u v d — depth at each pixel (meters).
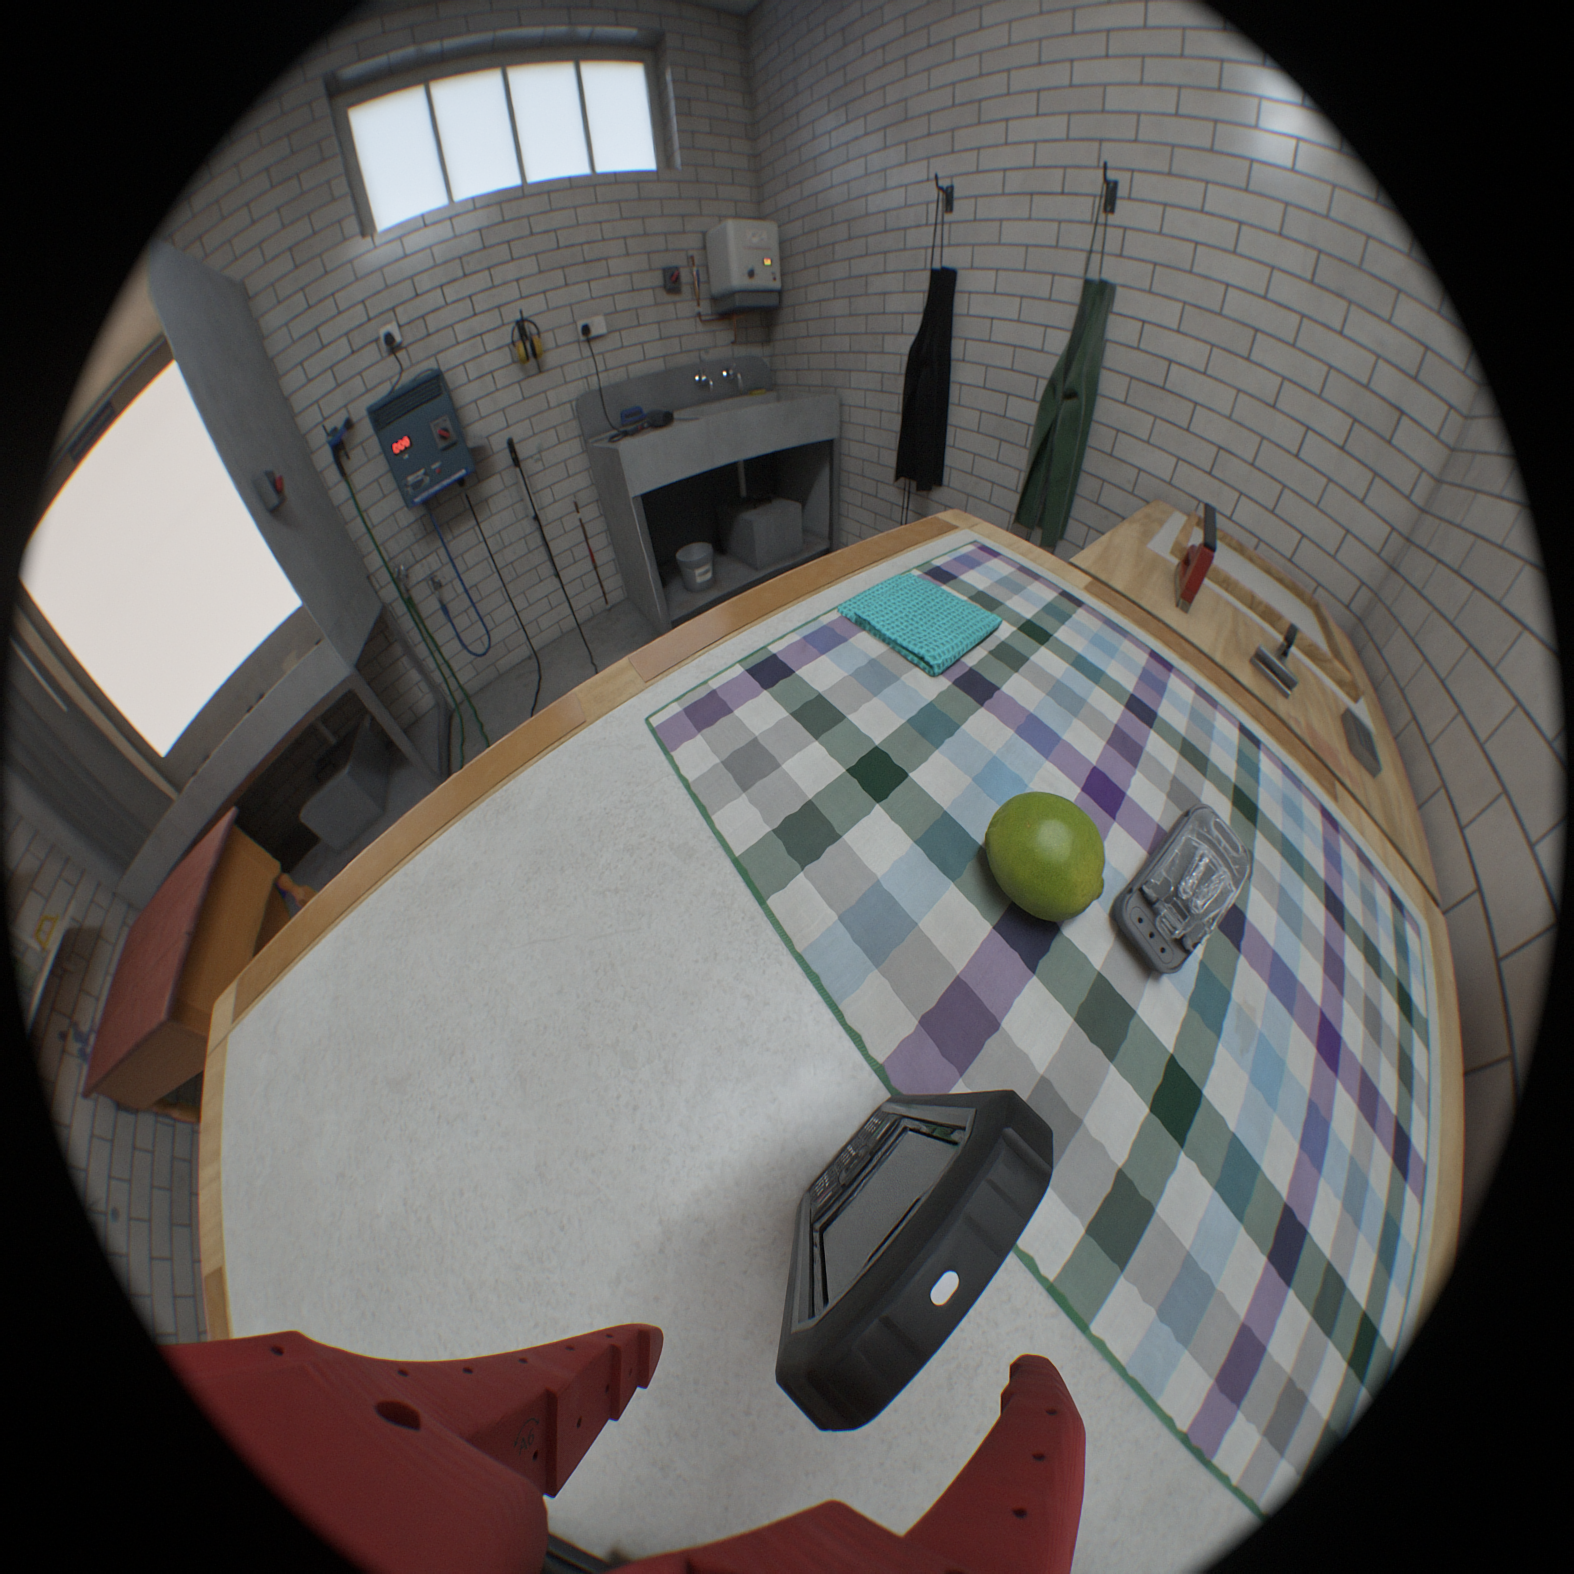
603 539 2.022
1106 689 0.286
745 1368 0.089
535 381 1.300
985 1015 0.165
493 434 1.320
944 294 0.989
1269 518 0.561
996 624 0.327
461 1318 0.084
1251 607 0.435
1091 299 0.662
